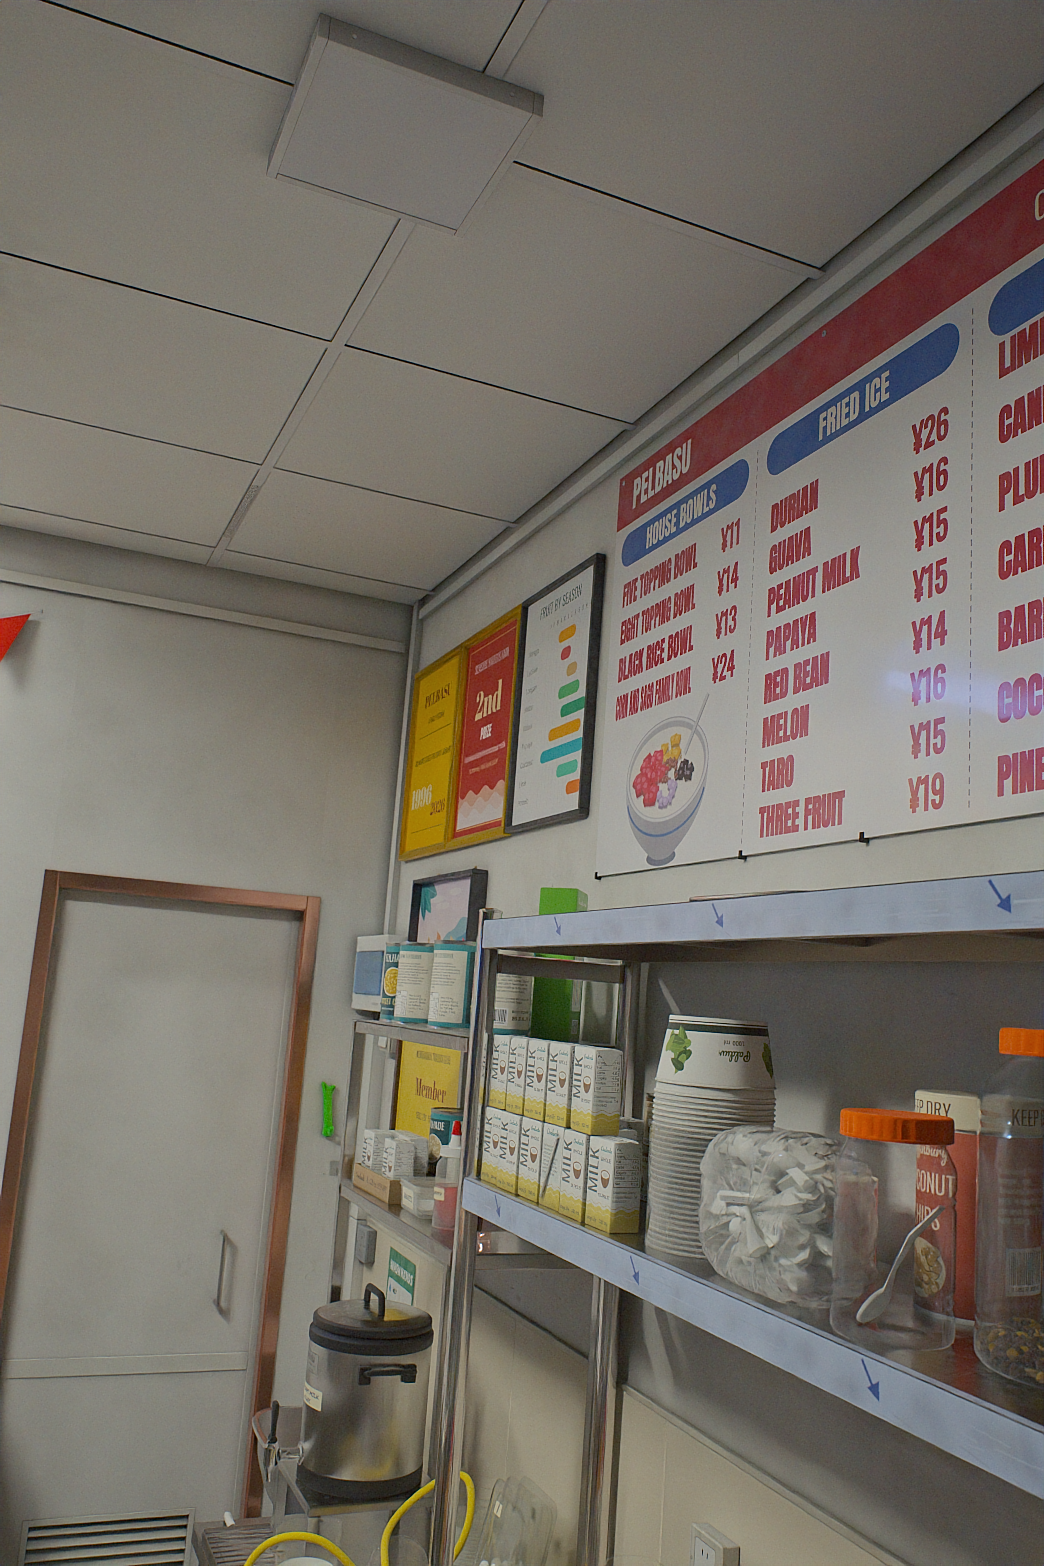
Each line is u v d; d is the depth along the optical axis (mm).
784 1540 1625
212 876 3461
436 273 2047
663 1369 1963
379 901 3642
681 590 2243
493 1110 1978
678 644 2226
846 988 1677
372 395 2483
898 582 1679
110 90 1671
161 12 1527
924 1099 1293
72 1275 3250
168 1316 3329
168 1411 3297
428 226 1865
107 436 2760
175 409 2604
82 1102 3316
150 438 2754
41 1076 3285
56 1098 3292
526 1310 2446
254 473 2904
